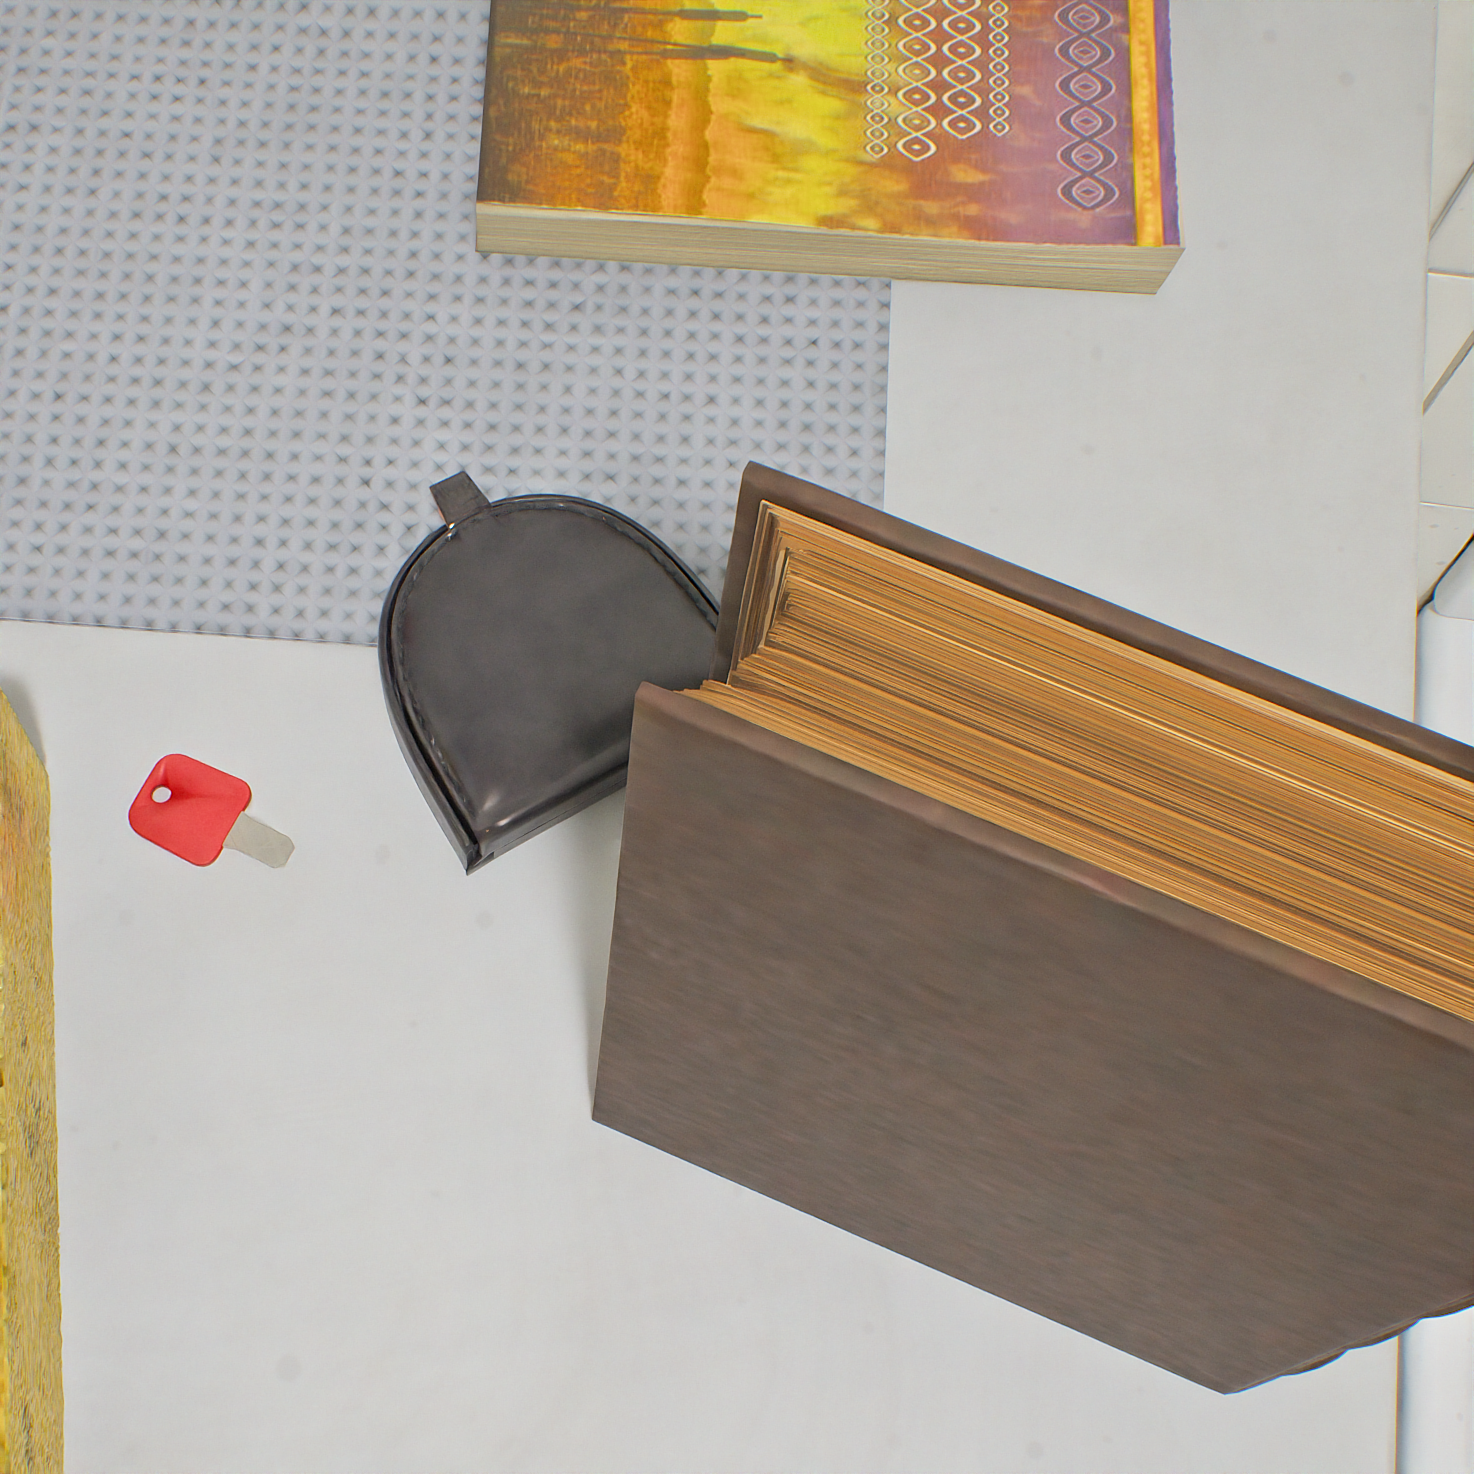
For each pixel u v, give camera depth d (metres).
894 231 0.567
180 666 0.552
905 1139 0.424
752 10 0.586
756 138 0.573
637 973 0.403
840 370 0.575
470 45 0.607
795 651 0.303
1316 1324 0.416
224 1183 0.511
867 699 0.300
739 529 0.321
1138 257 0.571
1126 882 0.289
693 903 0.358
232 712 0.548
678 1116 0.479
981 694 0.300
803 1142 0.456
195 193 0.592
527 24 0.582
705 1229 0.508
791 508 0.309
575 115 0.573
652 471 0.566
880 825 0.299
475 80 0.603
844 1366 0.498
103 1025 0.523
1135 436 0.572
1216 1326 0.447
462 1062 0.520
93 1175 0.512
